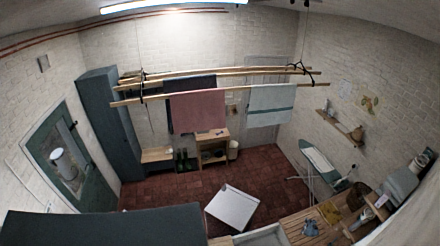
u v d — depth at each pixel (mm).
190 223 420
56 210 1098
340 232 1399
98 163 2211
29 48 883
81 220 381
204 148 3518
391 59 1179
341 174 2138
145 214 432
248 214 1747
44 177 1042
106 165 2501
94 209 1814
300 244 1372
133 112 2716
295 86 1249
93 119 2121
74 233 341
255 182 3115
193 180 3153
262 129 3692
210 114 1202
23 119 875
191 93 1081
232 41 2469
